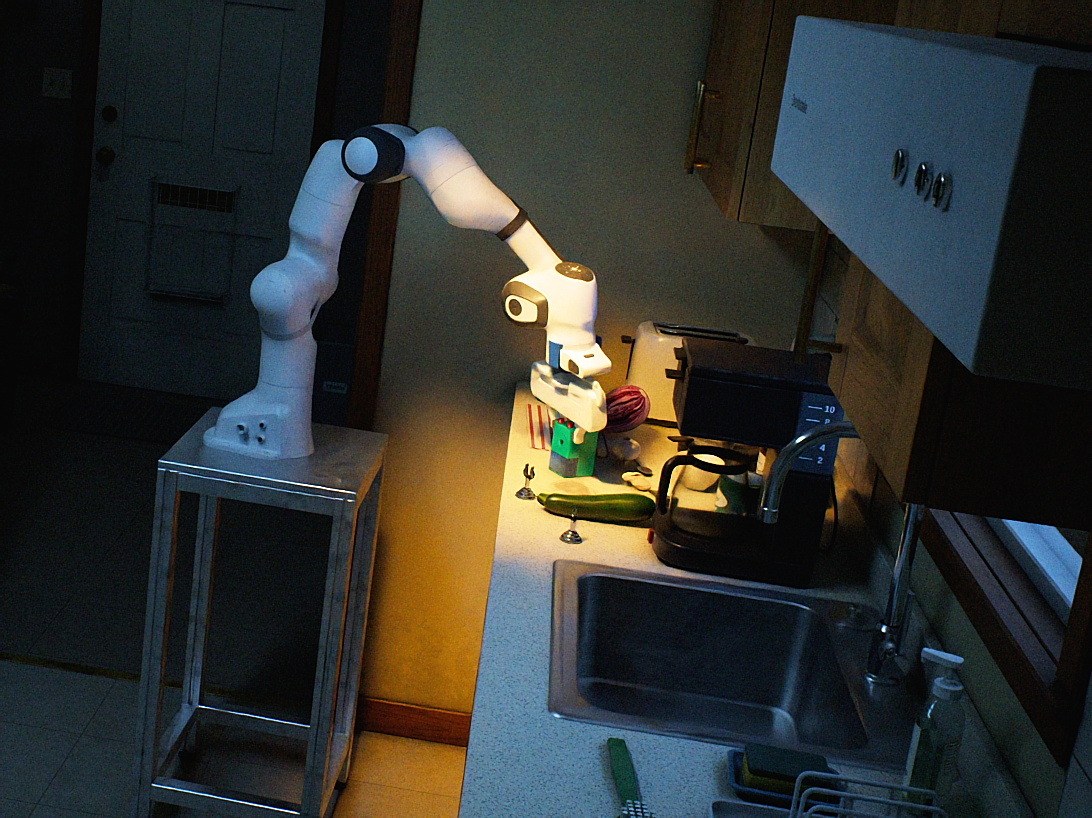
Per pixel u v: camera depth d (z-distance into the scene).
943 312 0.618
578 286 2.711
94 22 5.857
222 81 5.872
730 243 3.352
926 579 2.240
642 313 3.411
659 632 2.415
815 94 0.993
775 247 3.342
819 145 0.953
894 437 1.244
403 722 3.693
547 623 2.211
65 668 3.842
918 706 2.075
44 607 4.171
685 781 1.818
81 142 5.969
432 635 3.646
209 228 5.996
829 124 0.929
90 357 6.177
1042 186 0.552
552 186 3.374
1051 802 1.653
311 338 3.023
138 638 4.053
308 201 2.937
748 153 2.530
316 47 5.786
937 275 0.635
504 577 2.359
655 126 3.317
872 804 1.815
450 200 2.806
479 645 3.637
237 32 5.817
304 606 4.363
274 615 4.283
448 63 3.343
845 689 2.130
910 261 0.684
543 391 2.871
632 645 2.423
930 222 0.658
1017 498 1.187
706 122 3.142
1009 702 1.824
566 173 3.364
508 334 3.460
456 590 3.613
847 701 2.107
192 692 3.455
